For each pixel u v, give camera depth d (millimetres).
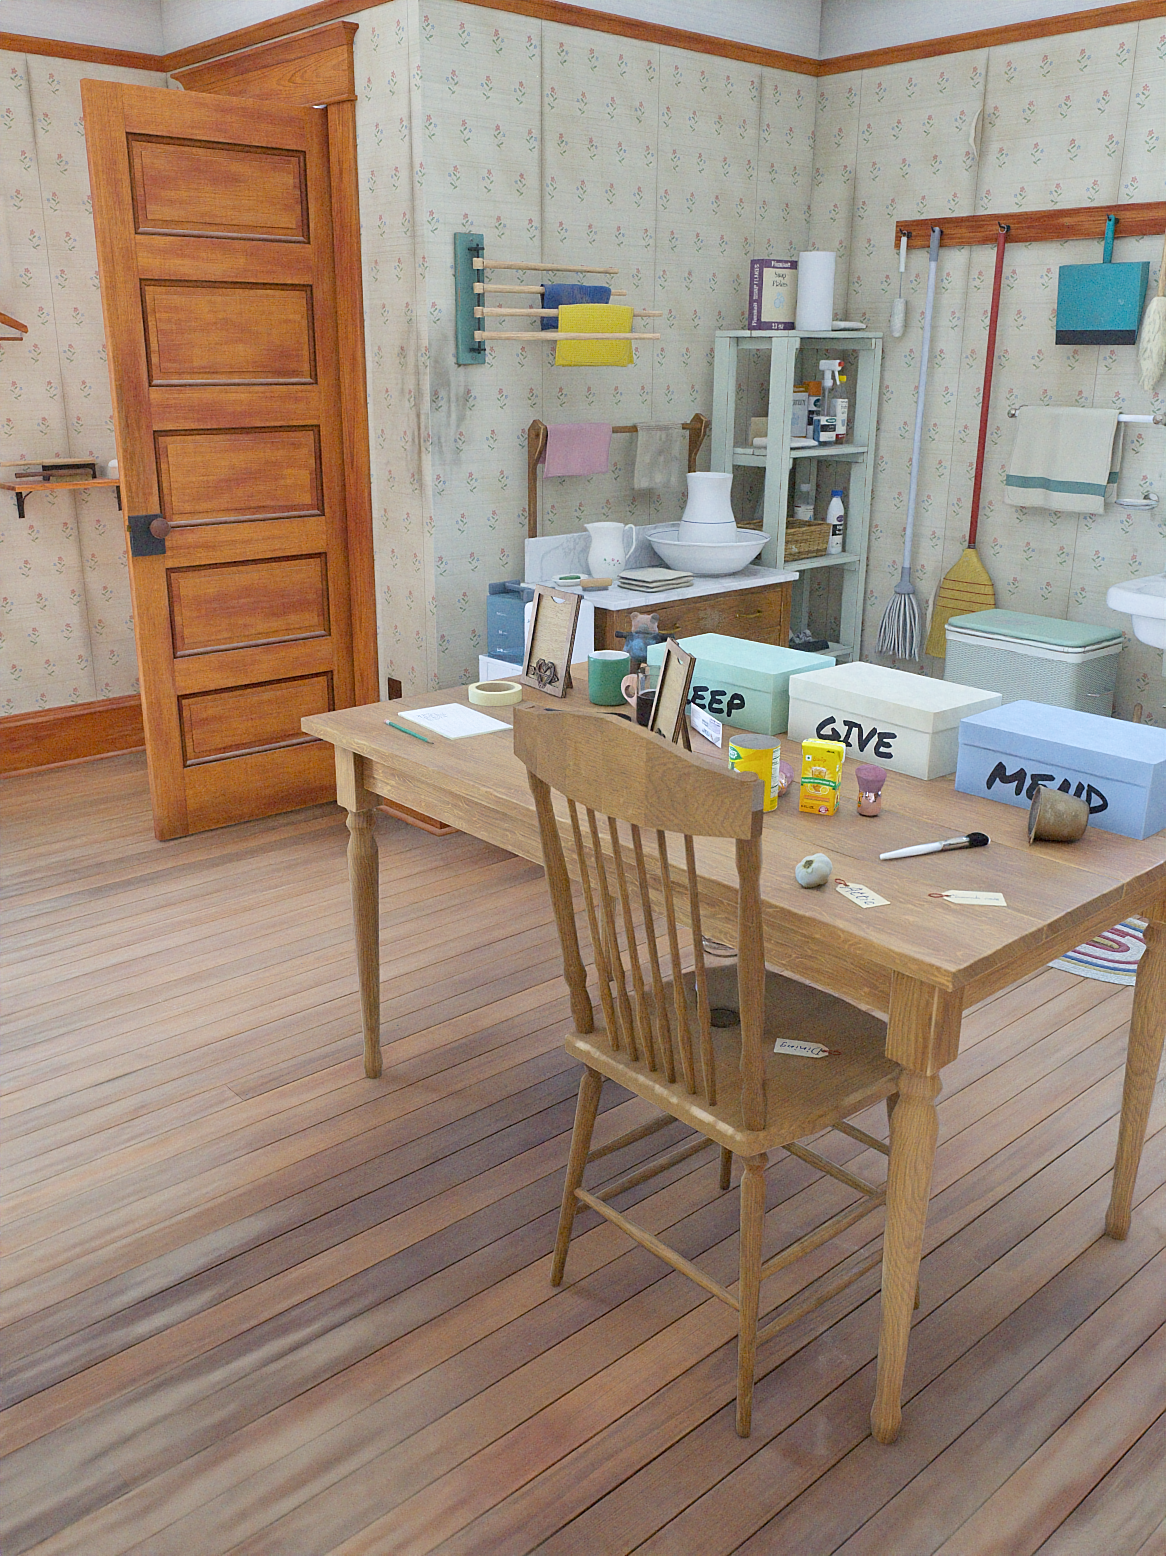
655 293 4105
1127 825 1882
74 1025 2880
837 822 1937
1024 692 3848
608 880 1991
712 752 2268
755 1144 1690
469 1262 2143
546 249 3790
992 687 3926
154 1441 1790
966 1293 2079
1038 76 3813
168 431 3644
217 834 4006
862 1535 1654
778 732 2379
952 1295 2076
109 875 3693
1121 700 4009
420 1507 1691
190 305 3603
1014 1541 1647
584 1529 1661
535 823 1992
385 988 3054
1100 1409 1853
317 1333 1987
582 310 3665
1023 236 3921
